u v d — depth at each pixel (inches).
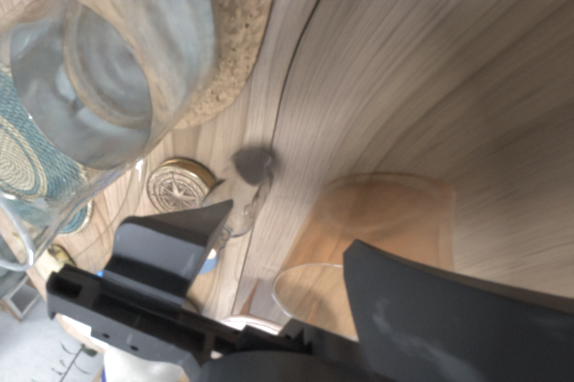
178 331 4.16
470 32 6.43
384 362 4.50
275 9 6.84
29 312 124.73
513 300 3.83
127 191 14.27
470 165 7.43
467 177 7.57
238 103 8.61
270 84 7.76
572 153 7.17
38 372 107.91
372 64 6.79
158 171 11.44
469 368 3.91
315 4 6.63
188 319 4.12
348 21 6.59
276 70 7.47
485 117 6.96
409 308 4.37
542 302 3.84
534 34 6.41
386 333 4.54
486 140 7.15
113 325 4.07
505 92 6.76
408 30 6.49
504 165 7.36
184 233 3.79
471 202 7.87
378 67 6.79
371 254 5.10
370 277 5.00
